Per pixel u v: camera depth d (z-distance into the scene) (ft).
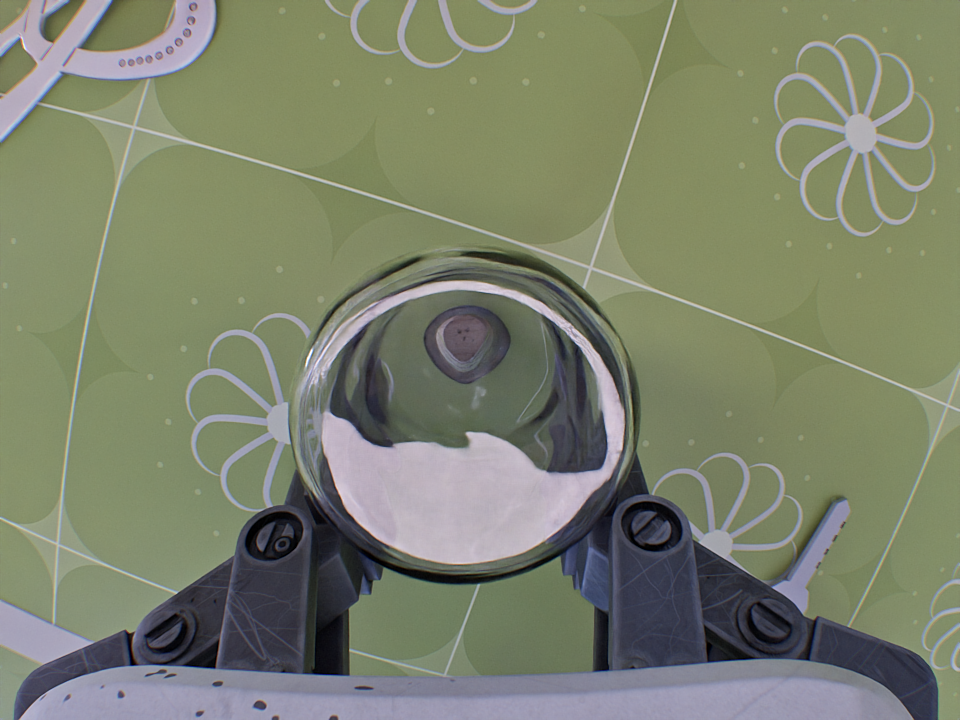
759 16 0.466
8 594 0.533
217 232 0.483
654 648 0.203
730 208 0.494
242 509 0.523
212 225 0.482
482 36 0.464
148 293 0.489
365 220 0.486
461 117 0.475
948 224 0.501
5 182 0.466
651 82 0.474
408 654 0.552
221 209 0.480
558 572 0.543
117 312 0.490
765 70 0.474
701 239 0.497
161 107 0.463
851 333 0.515
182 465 0.515
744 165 0.488
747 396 0.521
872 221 0.499
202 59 0.458
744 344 0.513
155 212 0.478
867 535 0.551
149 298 0.490
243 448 0.514
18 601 0.535
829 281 0.507
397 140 0.476
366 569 0.319
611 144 0.482
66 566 0.529
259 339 0.499
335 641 0.281
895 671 0.200
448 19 0.461
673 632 0.208
